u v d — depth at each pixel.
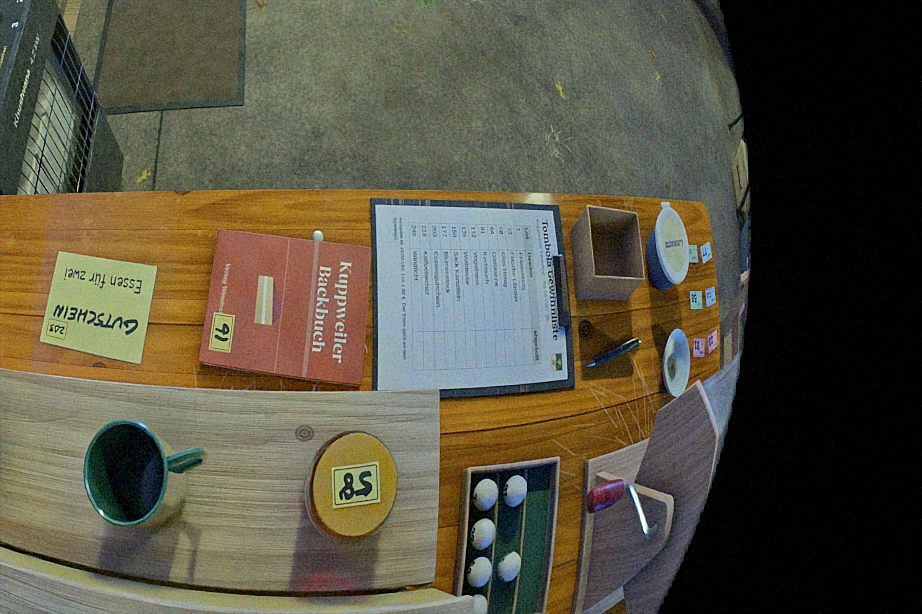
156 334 0.737
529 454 0.595
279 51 1.829
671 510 0.305
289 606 0.411
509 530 0.559
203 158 1.727
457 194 0.738
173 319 0.741
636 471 0.519
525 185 1.528
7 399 0.586
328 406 0.535
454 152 1.605
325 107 1.726
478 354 0.653
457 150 1.606
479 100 1.655
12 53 1.009
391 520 0.484
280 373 0.672
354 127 1.686
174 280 0.760
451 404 0.642
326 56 1.795
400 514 0.484
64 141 1.345
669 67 1.575
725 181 1.316
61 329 0.758
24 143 1.060
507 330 0.655
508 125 1.608
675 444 0.356
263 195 0.784
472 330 0.665
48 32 1.146
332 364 0.666
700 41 1.588
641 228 0.659
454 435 0.627
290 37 1.844
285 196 0.778
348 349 0.669
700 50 1.570
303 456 0.522
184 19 1.934
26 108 1.063
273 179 1.666
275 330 0.692
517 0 1.782
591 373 0.609
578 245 0.651
